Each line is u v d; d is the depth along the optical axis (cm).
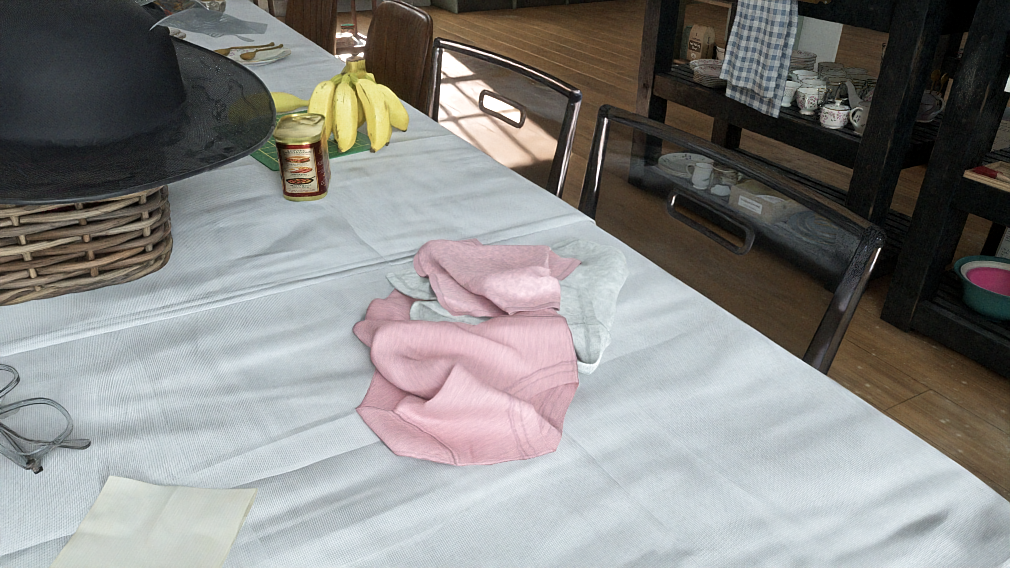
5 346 62.2
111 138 60.6
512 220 85.9
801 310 214.4
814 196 264.7
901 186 301.3
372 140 104.1
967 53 172.7
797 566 43.7
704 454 52.1
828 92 217.3
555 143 344.4
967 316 193.4
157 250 73.2
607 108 396.4
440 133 114.6
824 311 214.0
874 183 202.1
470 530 45.8
